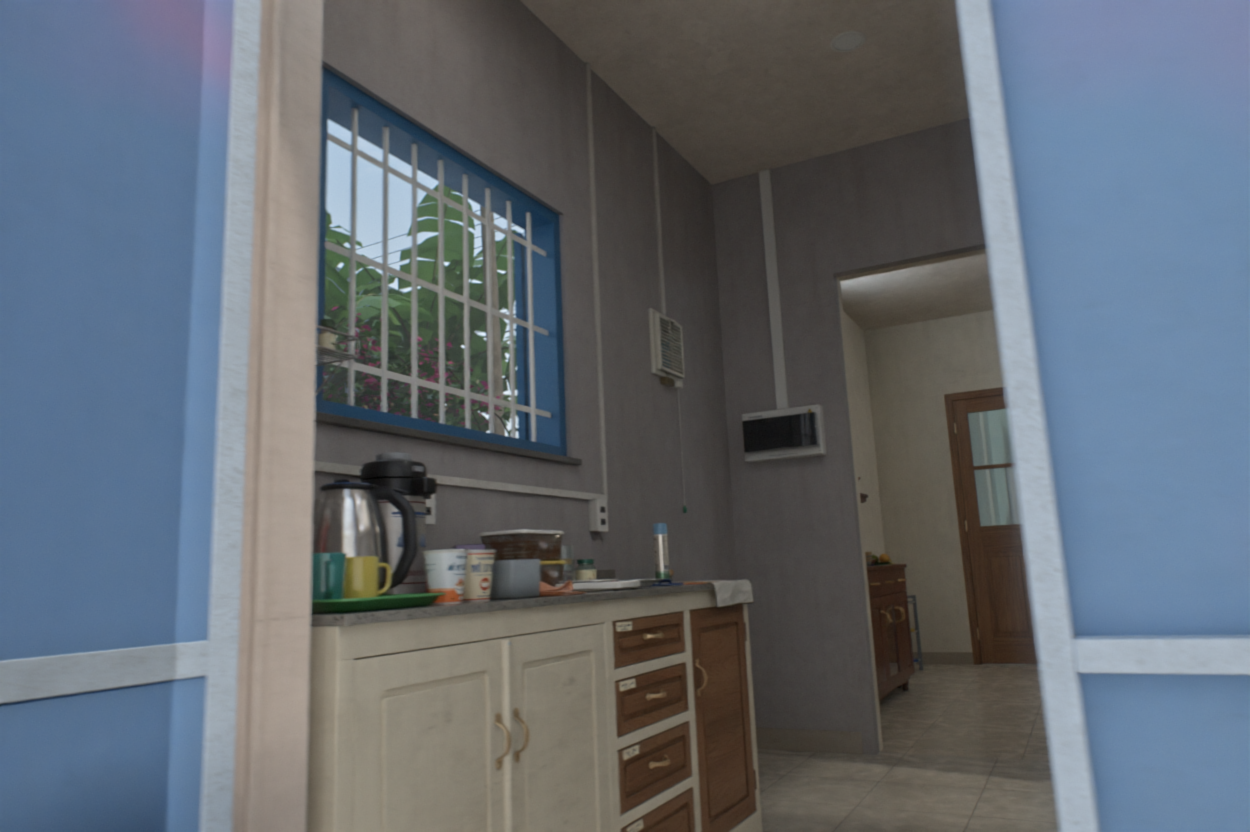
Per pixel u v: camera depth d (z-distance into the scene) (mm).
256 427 1320
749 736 2925
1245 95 763
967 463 7524
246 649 1261
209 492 1188
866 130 4339
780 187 4675
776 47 3610
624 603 2267
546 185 3250
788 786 3547
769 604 4388
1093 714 752
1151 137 793
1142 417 766
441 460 2523
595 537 3253
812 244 4546
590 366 3380
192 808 1111
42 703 974
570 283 3320
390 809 1465
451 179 2911
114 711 1041
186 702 1122
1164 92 793
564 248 3317
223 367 1227
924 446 7711
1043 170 833
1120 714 743
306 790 1324
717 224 4821
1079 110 825
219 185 1264
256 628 1264
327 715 1393
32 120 1043
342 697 1400
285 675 1315
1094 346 791
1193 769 714
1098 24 828
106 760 1026
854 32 3525
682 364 4092
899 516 7728
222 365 1226
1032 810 3063
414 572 2016
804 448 4337
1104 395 782
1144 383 769
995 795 3276
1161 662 709
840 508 4288
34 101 1048
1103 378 784
